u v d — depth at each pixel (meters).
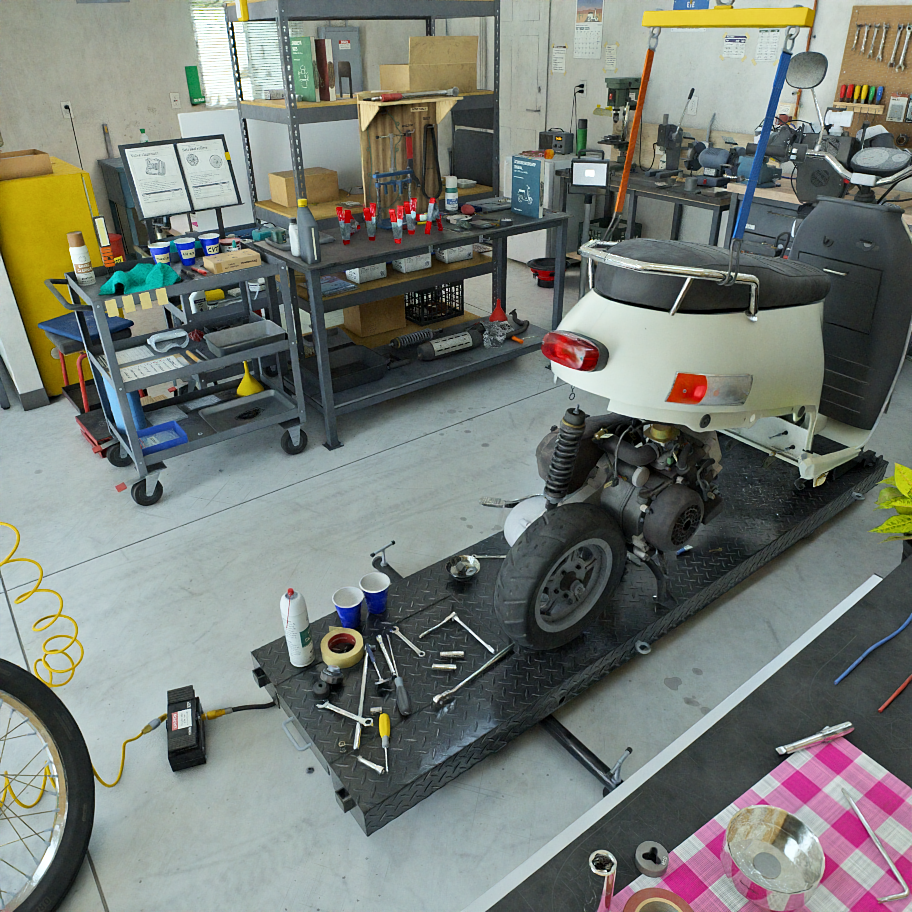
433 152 3.565
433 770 1.647
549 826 1.710
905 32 3.602
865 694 0.676
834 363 2.291
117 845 1.676
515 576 1.740
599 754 1.882
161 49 5.362
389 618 2.074
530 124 6.061
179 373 2.752
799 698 0.674
